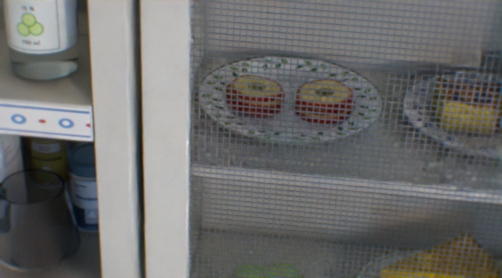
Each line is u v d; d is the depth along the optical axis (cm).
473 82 107.1
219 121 86.4
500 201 90.1
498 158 95.3
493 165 94.0
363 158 94.1
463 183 86.8
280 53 113.2
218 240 125.1
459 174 86.5
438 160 94.4
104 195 88.4
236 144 87.4
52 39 85.2
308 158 93.6
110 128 84.6
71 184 108.3
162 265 94.5
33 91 85.8
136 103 86.8
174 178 89.0
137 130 88.4
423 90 104.5
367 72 112.1
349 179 90.7
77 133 85.2
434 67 112.0
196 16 104.5
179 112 85.3
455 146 93.4
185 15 80.3
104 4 78.4
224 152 94.0
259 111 98.9
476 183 86.7
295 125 98.2
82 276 102.8
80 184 106.9
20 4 83.3
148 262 94.5
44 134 85.6
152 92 84.5
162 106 85.1
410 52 111.3
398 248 125.3
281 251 123.6
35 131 85.5
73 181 107.5
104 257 92.2
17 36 85.2
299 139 86.4
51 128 85.2
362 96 102.6
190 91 85.2
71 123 84.7
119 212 89.2
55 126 85.0
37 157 116.0
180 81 83.6
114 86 82.3
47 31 84.7
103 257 92.2
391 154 86.1
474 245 113.7
